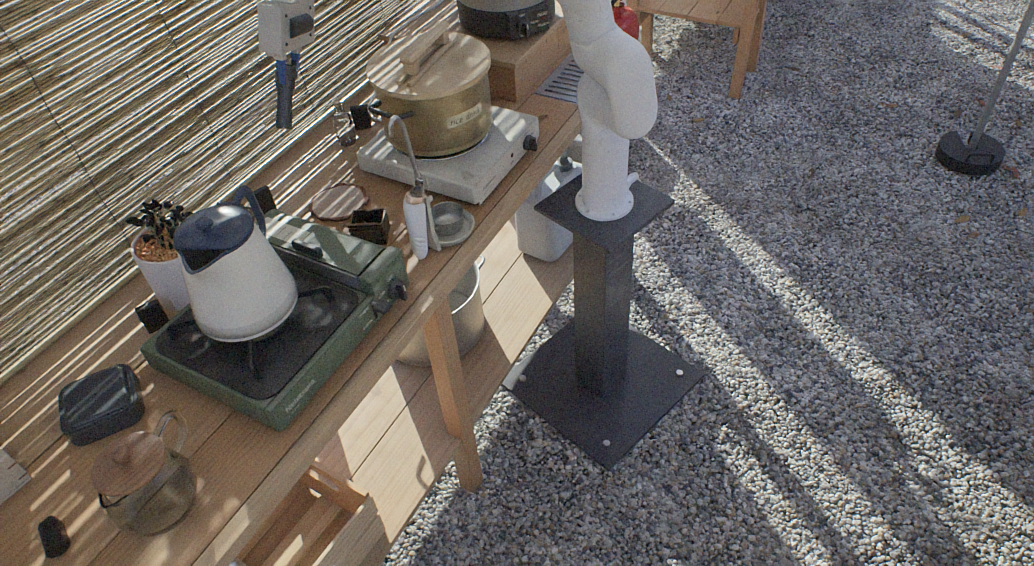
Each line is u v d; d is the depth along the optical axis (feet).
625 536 5.654
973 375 6.495
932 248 7.635
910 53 10.357
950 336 6.811
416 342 5.721
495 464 6.173
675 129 9.444
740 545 5.555
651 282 7.547
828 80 10.020
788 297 7.282
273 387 3.528
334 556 4.498
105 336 4.156
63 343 4.139
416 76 4.493
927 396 6.367
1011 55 7.670
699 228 8.070
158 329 4.157
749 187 8.507
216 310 3.478
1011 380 6.433
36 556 3.243
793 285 7.389
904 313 7.025
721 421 6.328
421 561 5.623
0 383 3.922
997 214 7.916
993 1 11.371
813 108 9.576
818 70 10.200
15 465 3.426
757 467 6.004
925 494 5.747
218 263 3.321
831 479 5.900
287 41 4.150
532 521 5.792
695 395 6.536
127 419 3.657
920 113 9.344
